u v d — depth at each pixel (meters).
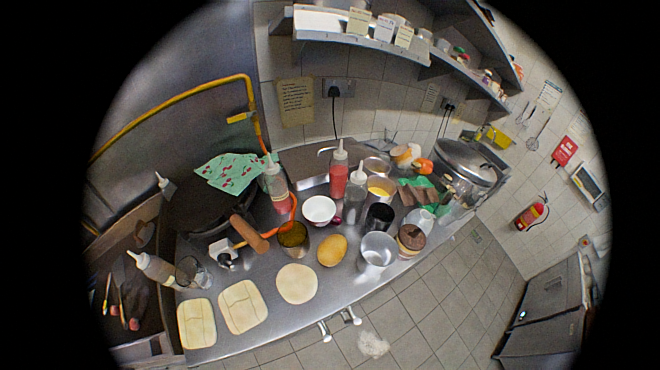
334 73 0.466
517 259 1.397
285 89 0.441
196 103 0.301
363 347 0.954
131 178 0.273
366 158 0.571
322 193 0.561
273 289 0.363
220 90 0.321
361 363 0.889
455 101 0.842
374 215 0.493
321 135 0.693
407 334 1.021
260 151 0.601
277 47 0.298
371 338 0.997
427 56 0.304
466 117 1.055
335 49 0.379
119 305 0.183
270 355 0.849
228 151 0.513
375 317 1.089
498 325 1.022
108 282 0.193
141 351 0.158
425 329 1.043
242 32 0.202
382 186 0.548
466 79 0.525
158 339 0.223
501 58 0.373
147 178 0.332
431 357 0.910
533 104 0.631
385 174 0.540
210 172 0.403
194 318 0.269
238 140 0.506
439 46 0.354
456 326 1.049
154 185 0.373
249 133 0.511
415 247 0.384
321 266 0.412
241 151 0.549
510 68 0.415
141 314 0.212
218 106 0.360
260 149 0.594
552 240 0.907
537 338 0.530
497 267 1.407
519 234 1.318
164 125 0.270
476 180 0.628
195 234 0.311
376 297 1.177
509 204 1.358
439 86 0.685
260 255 0.408
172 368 0.547
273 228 0.461
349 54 0.413
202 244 0.361
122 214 0.302
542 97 0.503
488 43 0.306
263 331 0.302
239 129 0.474
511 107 0.864
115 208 0.260
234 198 0.344
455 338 0.989
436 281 1.283
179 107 0.269
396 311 1.122
